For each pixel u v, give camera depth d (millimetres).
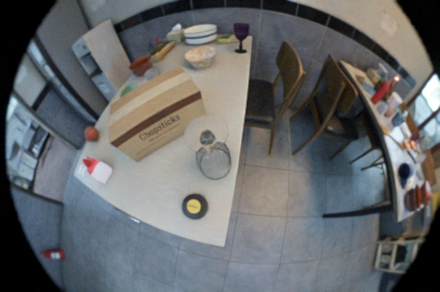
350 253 603
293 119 1316
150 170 338
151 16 652
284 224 858
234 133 385
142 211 283
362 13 279
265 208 931
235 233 852
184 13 662
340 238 711
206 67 562
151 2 541
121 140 257
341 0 299
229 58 599
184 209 278
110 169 326
